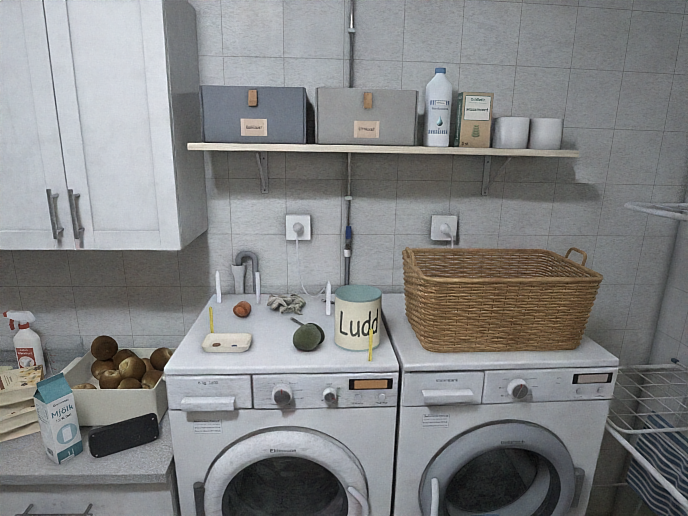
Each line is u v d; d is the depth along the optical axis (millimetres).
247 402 1111
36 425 1241
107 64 1114
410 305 1318
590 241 1677
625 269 1719
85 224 1212
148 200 1214
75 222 1167
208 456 1152
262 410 1125
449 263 1424
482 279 1104
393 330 1317
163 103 1142
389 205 1589
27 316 1474
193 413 1114
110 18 1086
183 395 1094
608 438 1937
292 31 1414
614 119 1557
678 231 1685
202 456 1151
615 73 1514
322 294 1619
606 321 1776
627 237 1683
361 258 1635
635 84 1528
